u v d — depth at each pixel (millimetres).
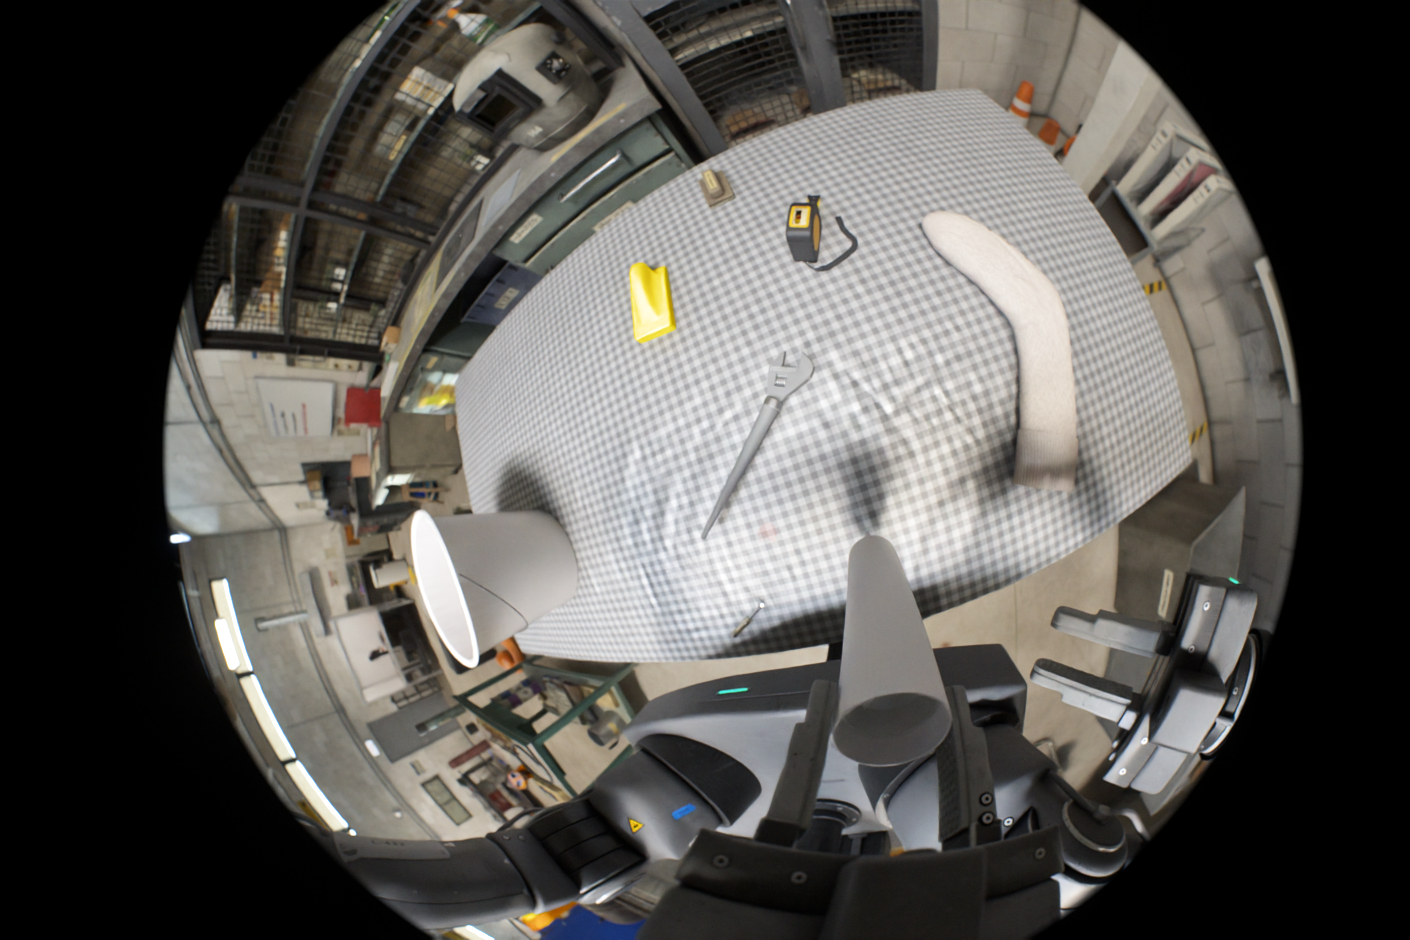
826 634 408
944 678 201
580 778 1966
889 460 378
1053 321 251
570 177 507
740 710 251
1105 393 250
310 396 899
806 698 239
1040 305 255
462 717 3386
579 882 80
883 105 325
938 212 303
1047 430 267
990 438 329
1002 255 267
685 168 595
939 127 296
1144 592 462
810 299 405
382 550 3737
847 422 395
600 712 1347
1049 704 740
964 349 336
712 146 678
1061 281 264
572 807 165
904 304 361
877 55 469
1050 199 242
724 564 459
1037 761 84
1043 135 403
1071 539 278
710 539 465
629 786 201
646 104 370
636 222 505
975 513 338
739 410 445
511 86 209
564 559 537
